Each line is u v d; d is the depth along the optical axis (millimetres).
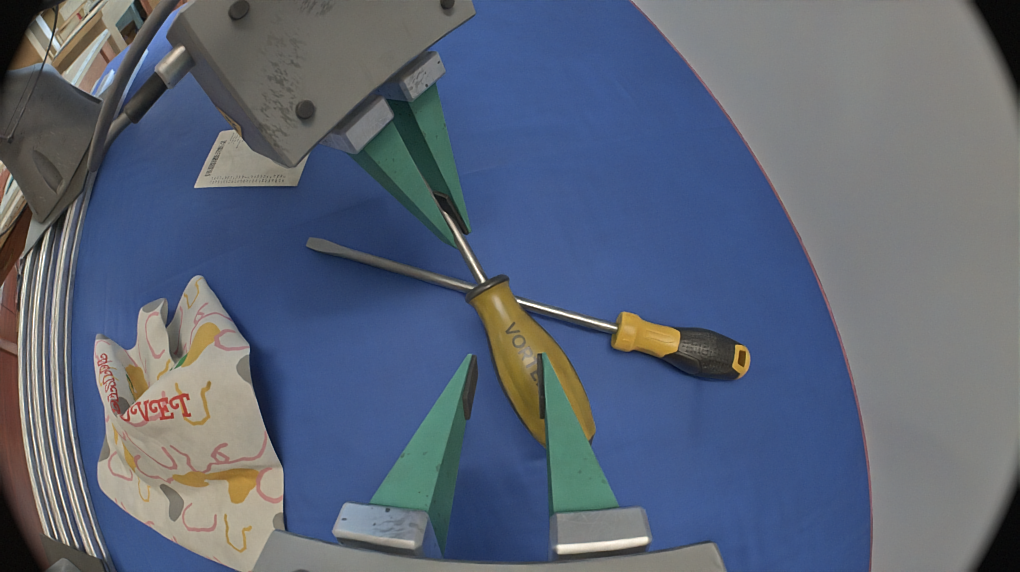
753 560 216
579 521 76
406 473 98
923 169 146
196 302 244
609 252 293
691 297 284
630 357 268
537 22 385
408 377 258
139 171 310
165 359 209
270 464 220
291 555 59
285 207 296
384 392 254
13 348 574
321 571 56
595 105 342
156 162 313
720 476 241
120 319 253
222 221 290
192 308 243
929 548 111
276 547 60
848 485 232
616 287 284
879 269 218
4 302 878
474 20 382
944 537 96
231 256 280
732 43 299
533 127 329
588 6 404
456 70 351
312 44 89
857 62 170
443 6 116
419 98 142
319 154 314
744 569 213
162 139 325
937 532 109
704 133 341
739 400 259
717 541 223
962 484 97
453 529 226
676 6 347
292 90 92
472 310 274
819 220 278
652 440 249
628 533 71
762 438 250
